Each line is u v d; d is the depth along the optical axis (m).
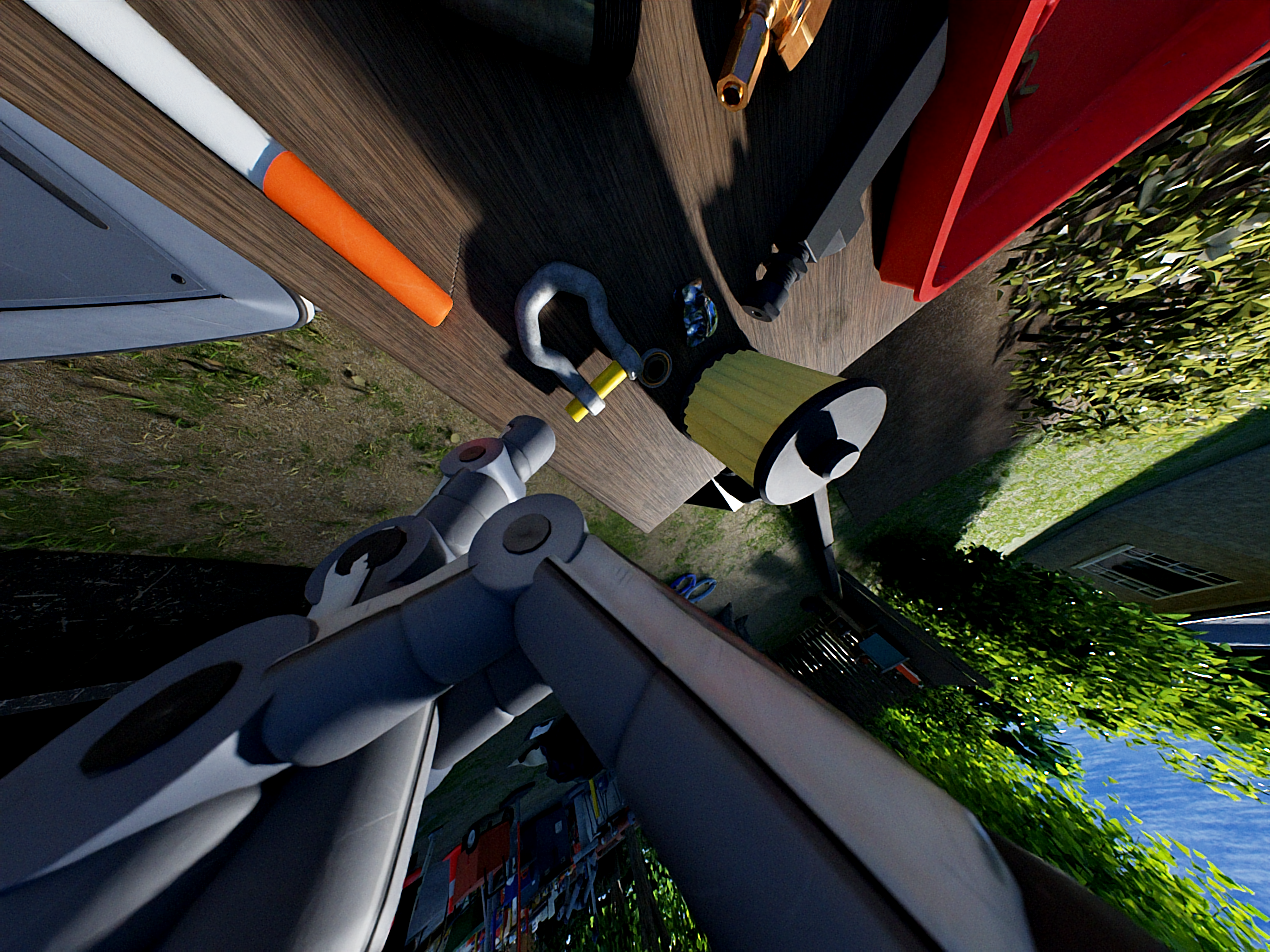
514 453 0.086
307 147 0.130
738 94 0.164
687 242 0.197
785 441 0.180
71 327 0.534
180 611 0.922
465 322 0.174
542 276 0.166
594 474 0.286
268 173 0.119
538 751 3.542
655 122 0.161
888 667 4.097
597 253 0.180
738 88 0.157
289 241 0.139
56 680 0.776
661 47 0.151
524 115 0.143
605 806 7.433
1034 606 3.263
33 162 0.453
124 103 0.119
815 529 2.740
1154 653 3.931
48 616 0.834
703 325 0.208
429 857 3.582
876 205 0.240
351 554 0.056
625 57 0.136
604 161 0.160
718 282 0.221
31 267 0.488
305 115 0.127
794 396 0.188
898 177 0.235
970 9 0.184
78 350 0.571
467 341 0.180
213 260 0.528
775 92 0.177
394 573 0.052
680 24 0.150
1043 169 0.262
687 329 0.209
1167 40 0.261
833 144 0.197
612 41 0.132
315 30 0.121
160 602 0.912
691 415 0.259
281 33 0.120
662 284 0.206
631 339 0.219
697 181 0.181
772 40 0.164
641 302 0.207
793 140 0.192
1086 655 3.264
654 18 0.146
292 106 0.125
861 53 0.186
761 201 0.203
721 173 0.185
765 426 0.195
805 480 0.220
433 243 0.152
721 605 3.420
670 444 0.303
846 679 6.089
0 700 0.732
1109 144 0.250
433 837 3.667
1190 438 6.621
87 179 0.465
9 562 0.845
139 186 0.127
